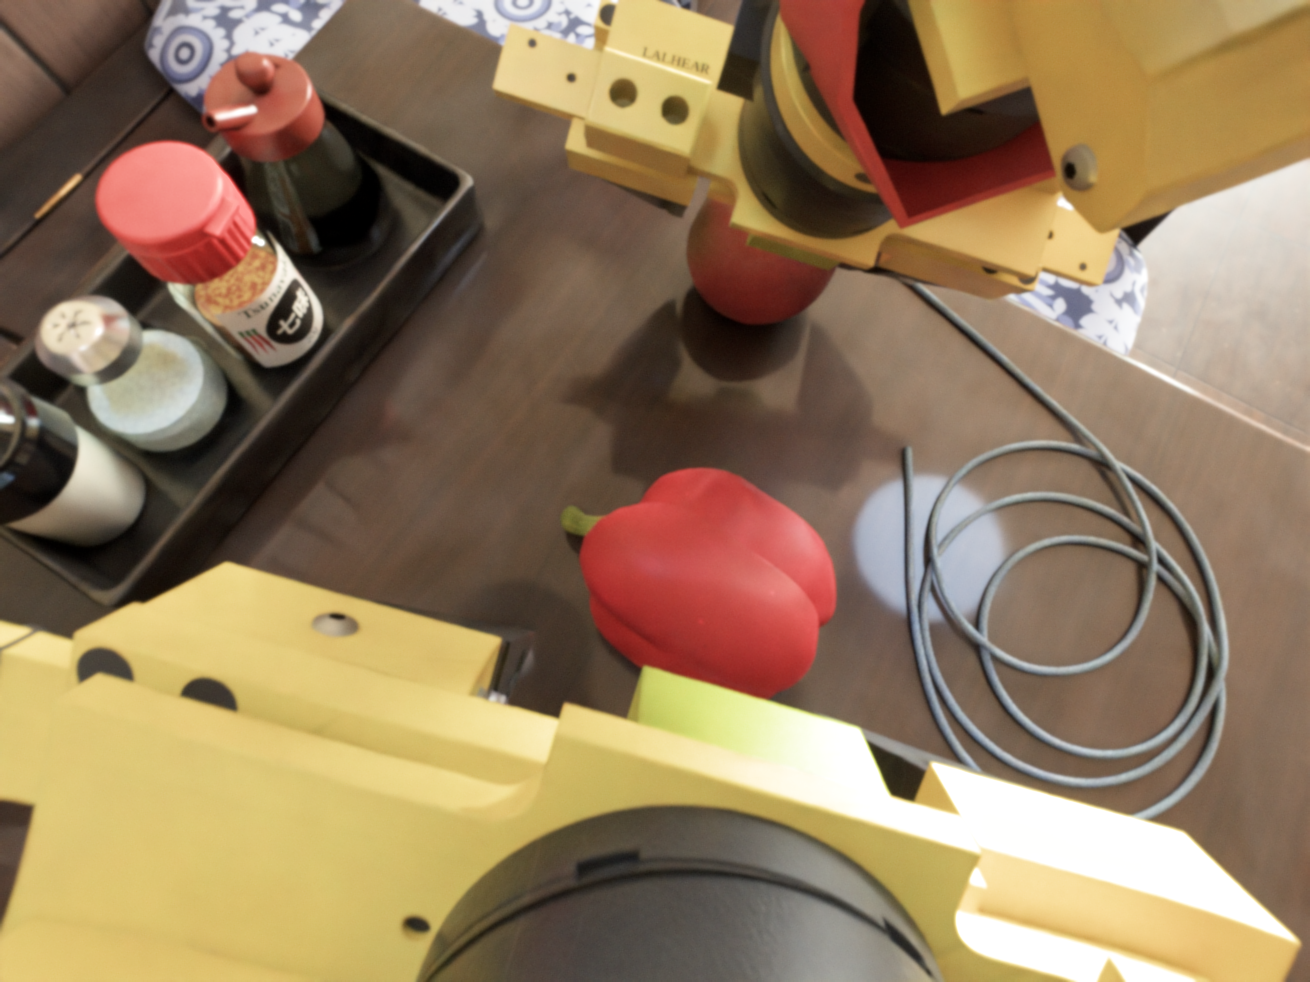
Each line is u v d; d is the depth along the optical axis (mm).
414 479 324
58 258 649
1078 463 337
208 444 319
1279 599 322
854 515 326
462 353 341
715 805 77
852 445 335
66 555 292
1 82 658
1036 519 329
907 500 326
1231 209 1231
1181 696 309
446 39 391
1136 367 351
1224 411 347
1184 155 92
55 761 78
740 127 221
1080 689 309
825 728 95
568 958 60
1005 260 234
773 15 174
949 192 154
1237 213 1229
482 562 315
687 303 353
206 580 109
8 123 672
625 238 361
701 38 222
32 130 683
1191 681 311
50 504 266
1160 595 321
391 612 116
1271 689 312
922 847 78
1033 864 101
